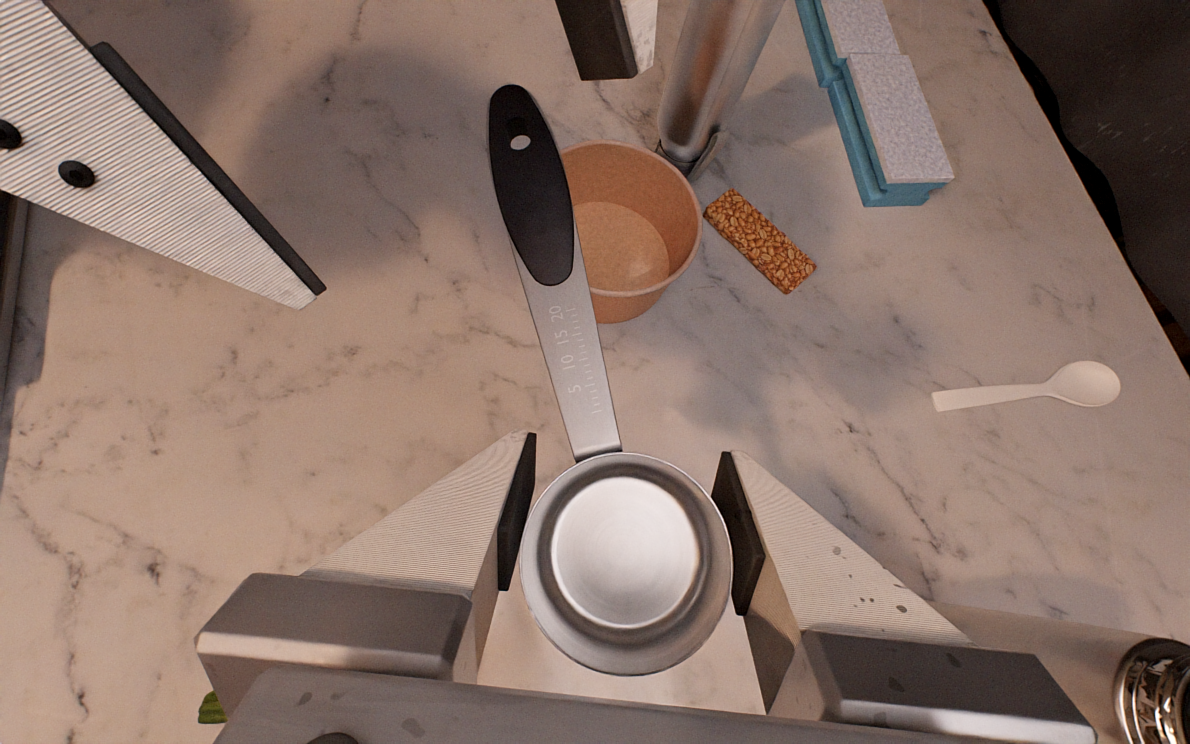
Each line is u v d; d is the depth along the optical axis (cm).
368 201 46.3
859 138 53.5
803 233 50.8
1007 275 52.1
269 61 49.7
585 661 9.4
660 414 43.4
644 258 47.1
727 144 53.1
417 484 39.4
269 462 38.7
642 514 12.2
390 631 6.1
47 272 41.1
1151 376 50.4
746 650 38.5
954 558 42.5
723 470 10.9
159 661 34.1
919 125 50.8
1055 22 59.0
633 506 12.3
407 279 44.4
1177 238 50.7
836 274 49.7
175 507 37.0
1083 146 58.2
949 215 53.6
